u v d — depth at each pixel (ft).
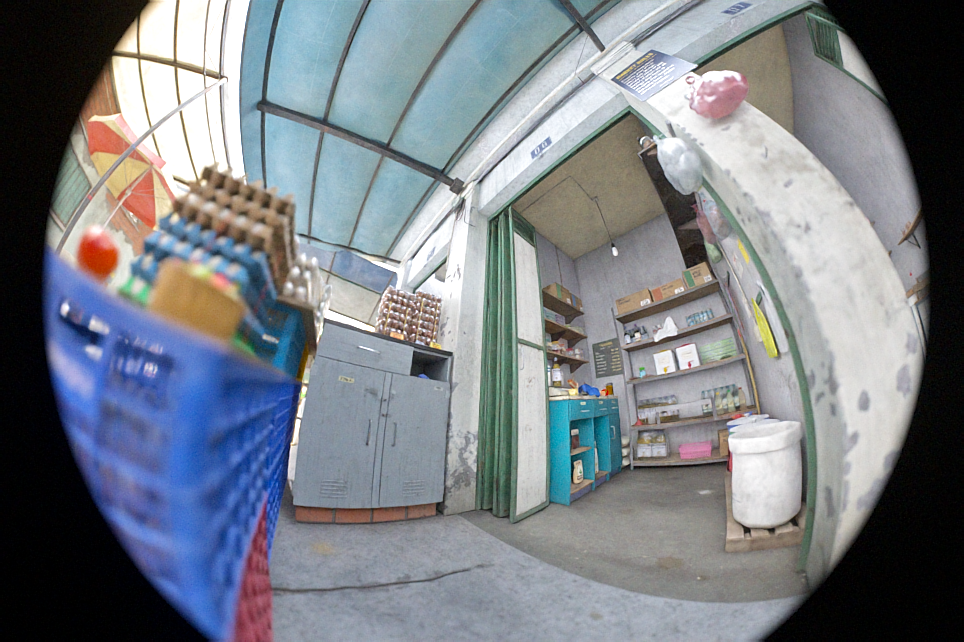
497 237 7.783
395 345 4.369
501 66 4.544
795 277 1.056
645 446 6.036
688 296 6.870
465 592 1.464
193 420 0.336
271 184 6.788
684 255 6.790
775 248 1.297
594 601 1.126
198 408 0.365
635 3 2.667
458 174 8.594
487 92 5.290
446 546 2.476
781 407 2.149
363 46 3.560
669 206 5.080
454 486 3.972
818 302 0.810
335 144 6.195
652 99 2.756
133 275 0.503
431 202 9.923
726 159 1.711
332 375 3.388
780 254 1.231
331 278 13.281
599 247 11.774
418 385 4.368
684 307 7.385
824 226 0.774
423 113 5.736
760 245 1.624
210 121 3.788
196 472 0.282
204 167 0.966
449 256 7.671
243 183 1.223
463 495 3.990
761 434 1.853
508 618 1.050
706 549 1.271
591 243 11.621
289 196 1.486
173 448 0.243
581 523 3.100
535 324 6.077
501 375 5.131
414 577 1.636
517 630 0.875
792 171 1.032
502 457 4.211
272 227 1.410
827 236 0.751
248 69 2.650
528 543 2.609
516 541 2.692
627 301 8.520
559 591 1.407
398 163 7.483
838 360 0.558
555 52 4.348
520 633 0.832
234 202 1.135
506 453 4.331
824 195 0.743
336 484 2.680
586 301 11.468
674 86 2.391
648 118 3.484
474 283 6.533
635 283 9.503
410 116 5.905
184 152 4.244
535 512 3.823
